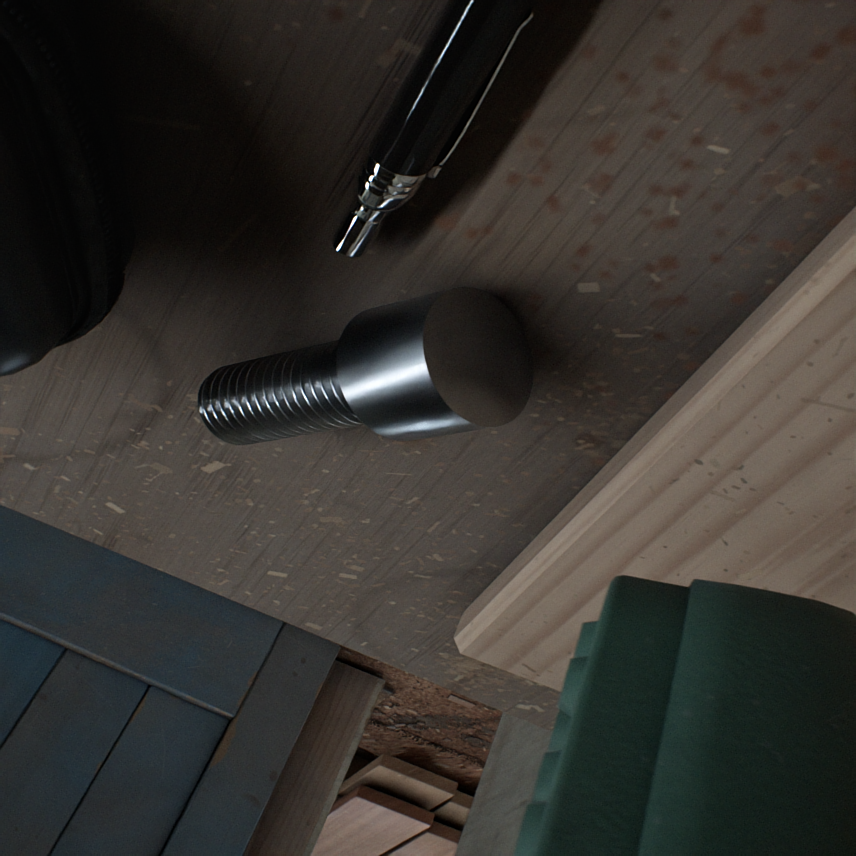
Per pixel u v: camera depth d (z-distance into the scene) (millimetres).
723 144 208
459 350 232
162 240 257
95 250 225
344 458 297
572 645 305
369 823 2231
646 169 216
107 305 239
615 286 237
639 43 198
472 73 199
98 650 1827
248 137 232
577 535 273
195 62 222
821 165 207
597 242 230
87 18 220
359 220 229
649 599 56
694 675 51
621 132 211
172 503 330
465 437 281
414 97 204
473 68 198
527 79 208
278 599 353
